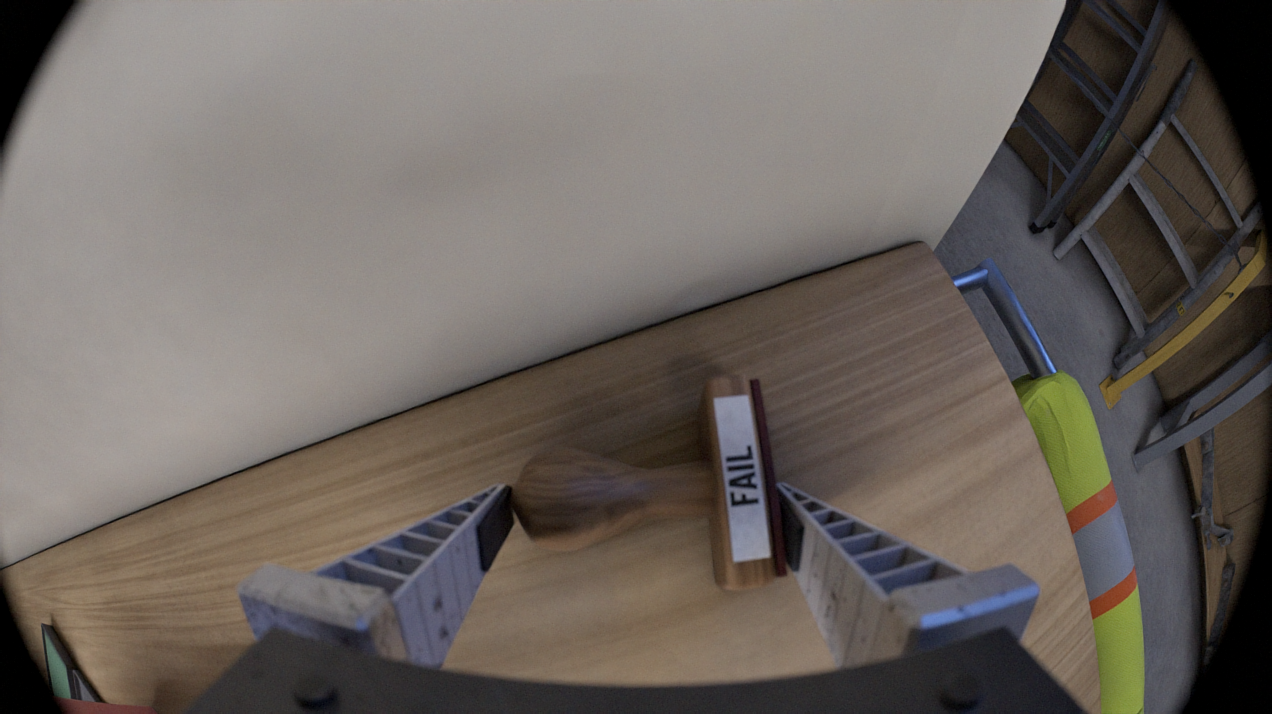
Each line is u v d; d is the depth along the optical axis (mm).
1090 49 800
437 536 115
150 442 130
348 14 58
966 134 138
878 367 173
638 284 164
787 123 116
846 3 83
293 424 163
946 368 171
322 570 81
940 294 184
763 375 175
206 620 143
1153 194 811
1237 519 477
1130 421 971
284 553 157
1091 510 161
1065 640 118
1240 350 511
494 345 167
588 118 98
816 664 133
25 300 50
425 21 66
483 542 121
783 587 145
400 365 157
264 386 136
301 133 74
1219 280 580
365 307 125
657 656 139
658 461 165
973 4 83
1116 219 1039
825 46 95
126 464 133
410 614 79
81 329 74
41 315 58
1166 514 813
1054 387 187
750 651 137
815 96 109
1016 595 58
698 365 178
